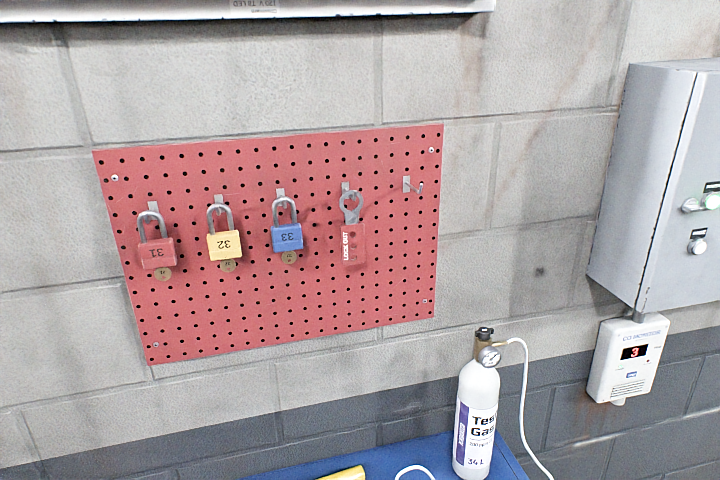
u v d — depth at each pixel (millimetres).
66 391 812
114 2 577
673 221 789
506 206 878
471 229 880
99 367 809
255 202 738
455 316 954
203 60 659
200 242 742
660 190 789
